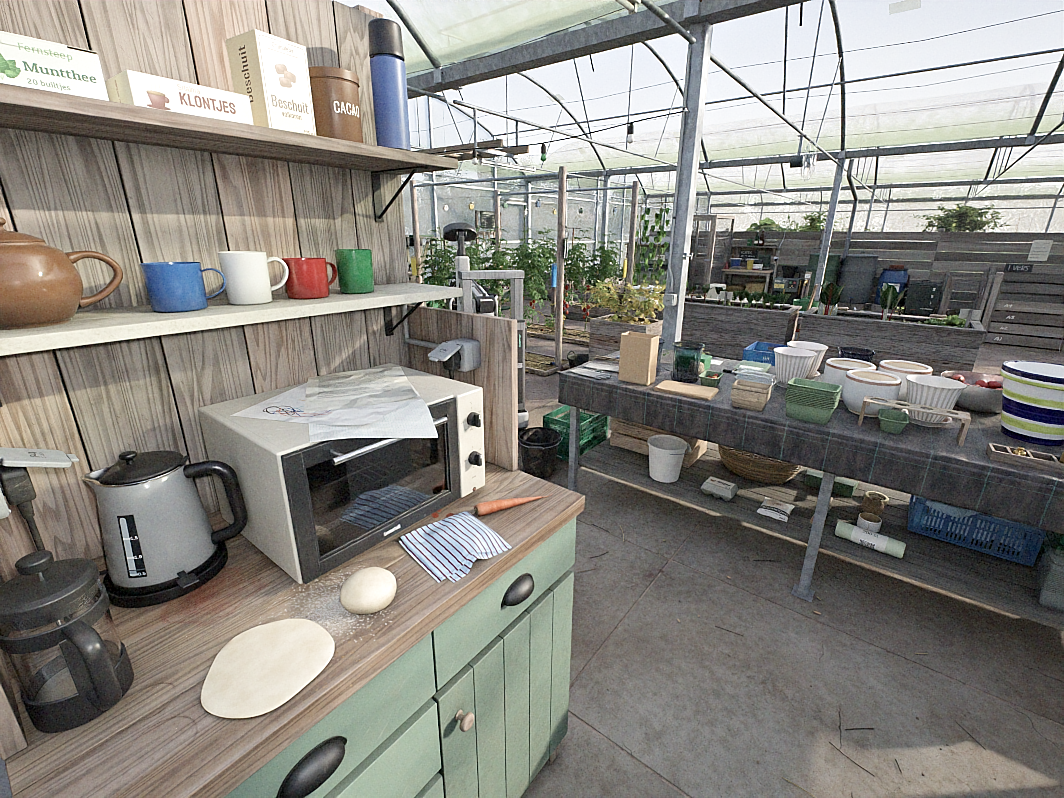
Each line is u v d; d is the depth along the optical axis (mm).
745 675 1708
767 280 9054
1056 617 1650
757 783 1371
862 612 1999
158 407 944
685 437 2647
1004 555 1941
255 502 857
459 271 3088
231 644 714
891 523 2184
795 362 2288
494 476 1228
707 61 2689
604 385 2413
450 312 1247
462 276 3052
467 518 1014
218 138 786
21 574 558
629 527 2565
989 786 1369
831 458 1853
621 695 1629
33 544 839
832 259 8412
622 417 2392
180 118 711
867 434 1812
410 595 823
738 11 2482
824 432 1846
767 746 1471
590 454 2840
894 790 1357
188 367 971
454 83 3718
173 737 589
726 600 2058
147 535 778
